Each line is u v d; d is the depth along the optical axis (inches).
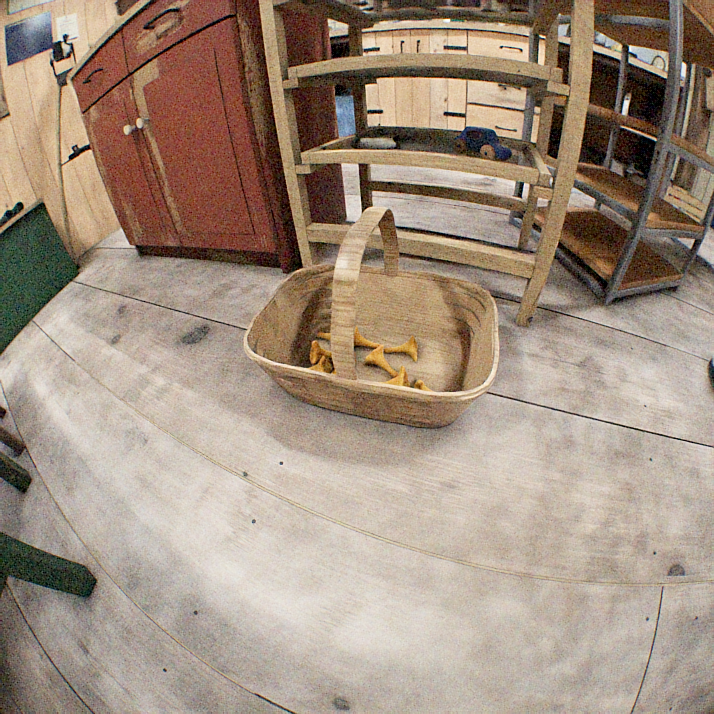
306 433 18.82
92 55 13.66
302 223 25.09
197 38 13.45
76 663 5.91
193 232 30.46
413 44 45.46
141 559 12.55
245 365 22.99
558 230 17.46
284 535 14.42
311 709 7.64
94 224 49.76
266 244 28.31
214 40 13.63
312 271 22.53
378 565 13.21
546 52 16.34
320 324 25.02
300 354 23.05
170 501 15.42
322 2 14.06
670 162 32.56
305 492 16.18
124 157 24.76
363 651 10.06
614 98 47.25
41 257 32.34
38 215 29.05
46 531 12.10
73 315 31.39
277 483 16.56
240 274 32.40
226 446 18.25
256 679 8.63
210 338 25.41
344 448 18.02
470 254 21.66
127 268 38.42
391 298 22.59
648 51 30.56
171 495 15.71
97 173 45.16
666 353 21.03
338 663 9.60
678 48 6.43
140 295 32.05
